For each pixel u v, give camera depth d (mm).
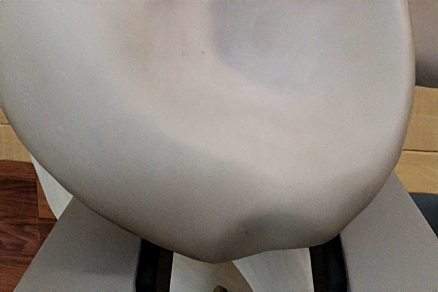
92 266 84
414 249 86
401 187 97
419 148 339
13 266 1389
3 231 1380
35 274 83
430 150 338
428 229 89
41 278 83
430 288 79
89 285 82
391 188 97
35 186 1340
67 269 84
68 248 87
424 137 337
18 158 398
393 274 82
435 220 1139
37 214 1350
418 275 81
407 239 87
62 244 88
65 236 90
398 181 98
